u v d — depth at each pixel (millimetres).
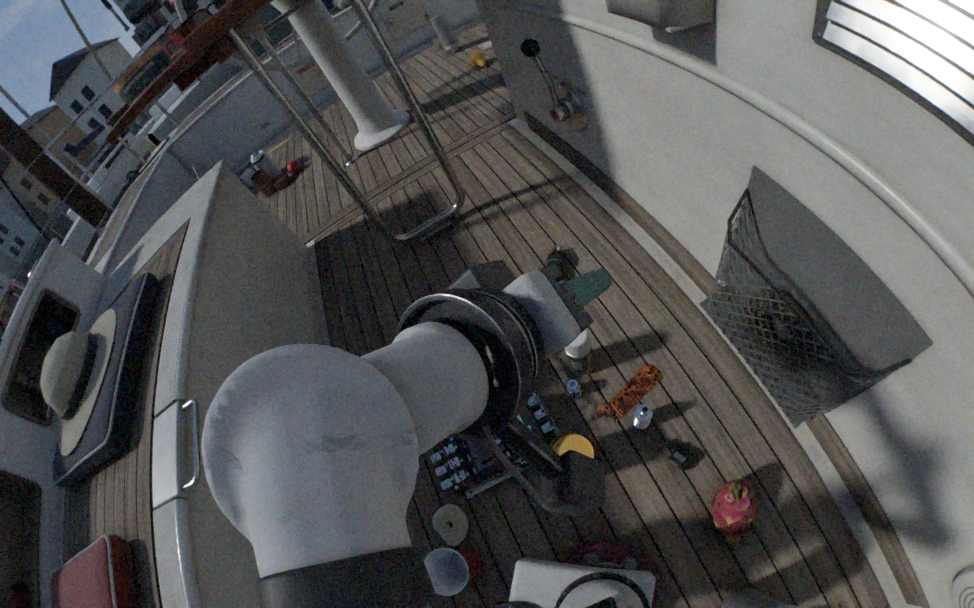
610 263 793
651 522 530
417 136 1324
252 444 81
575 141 859
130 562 303
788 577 393
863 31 141
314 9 944
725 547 463
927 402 224
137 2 1203
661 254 767
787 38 222
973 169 111
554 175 981
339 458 83
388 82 1751
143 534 329
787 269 405
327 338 977
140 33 1322
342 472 81
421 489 691
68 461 409
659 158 575
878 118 181
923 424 233
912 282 215
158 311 572
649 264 760
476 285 193
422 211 1085
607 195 876
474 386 138
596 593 334
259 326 734
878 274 257
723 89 348
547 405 694
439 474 661
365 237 1119
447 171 881
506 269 215
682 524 510
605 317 739
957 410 180
